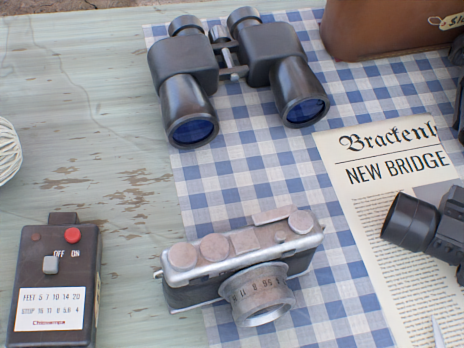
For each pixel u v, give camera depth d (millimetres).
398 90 666
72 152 587
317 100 597
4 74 631
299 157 606
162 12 699
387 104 653
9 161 520
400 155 618
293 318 517
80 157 585
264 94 646
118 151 592
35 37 661
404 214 526
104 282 520
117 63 652
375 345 511
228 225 559
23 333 456
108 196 565
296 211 481
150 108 623
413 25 649
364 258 553
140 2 1781
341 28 642
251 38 623
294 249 475
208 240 465
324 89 607
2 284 511
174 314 510
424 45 684
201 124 575
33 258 488
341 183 594
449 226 524
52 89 626
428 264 555
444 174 611
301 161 604
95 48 660
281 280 483
